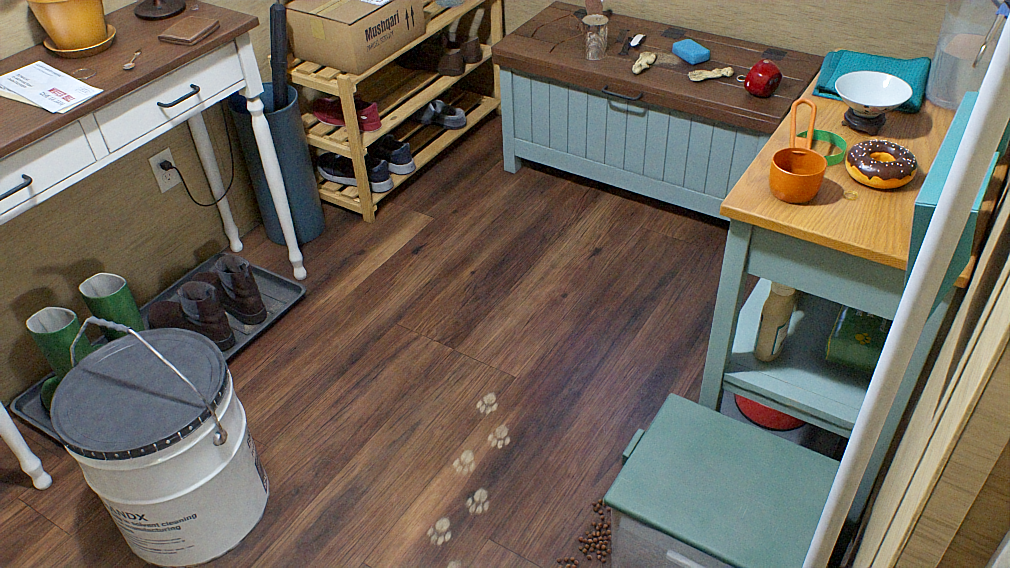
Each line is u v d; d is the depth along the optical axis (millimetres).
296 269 2474
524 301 2389
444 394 2133
